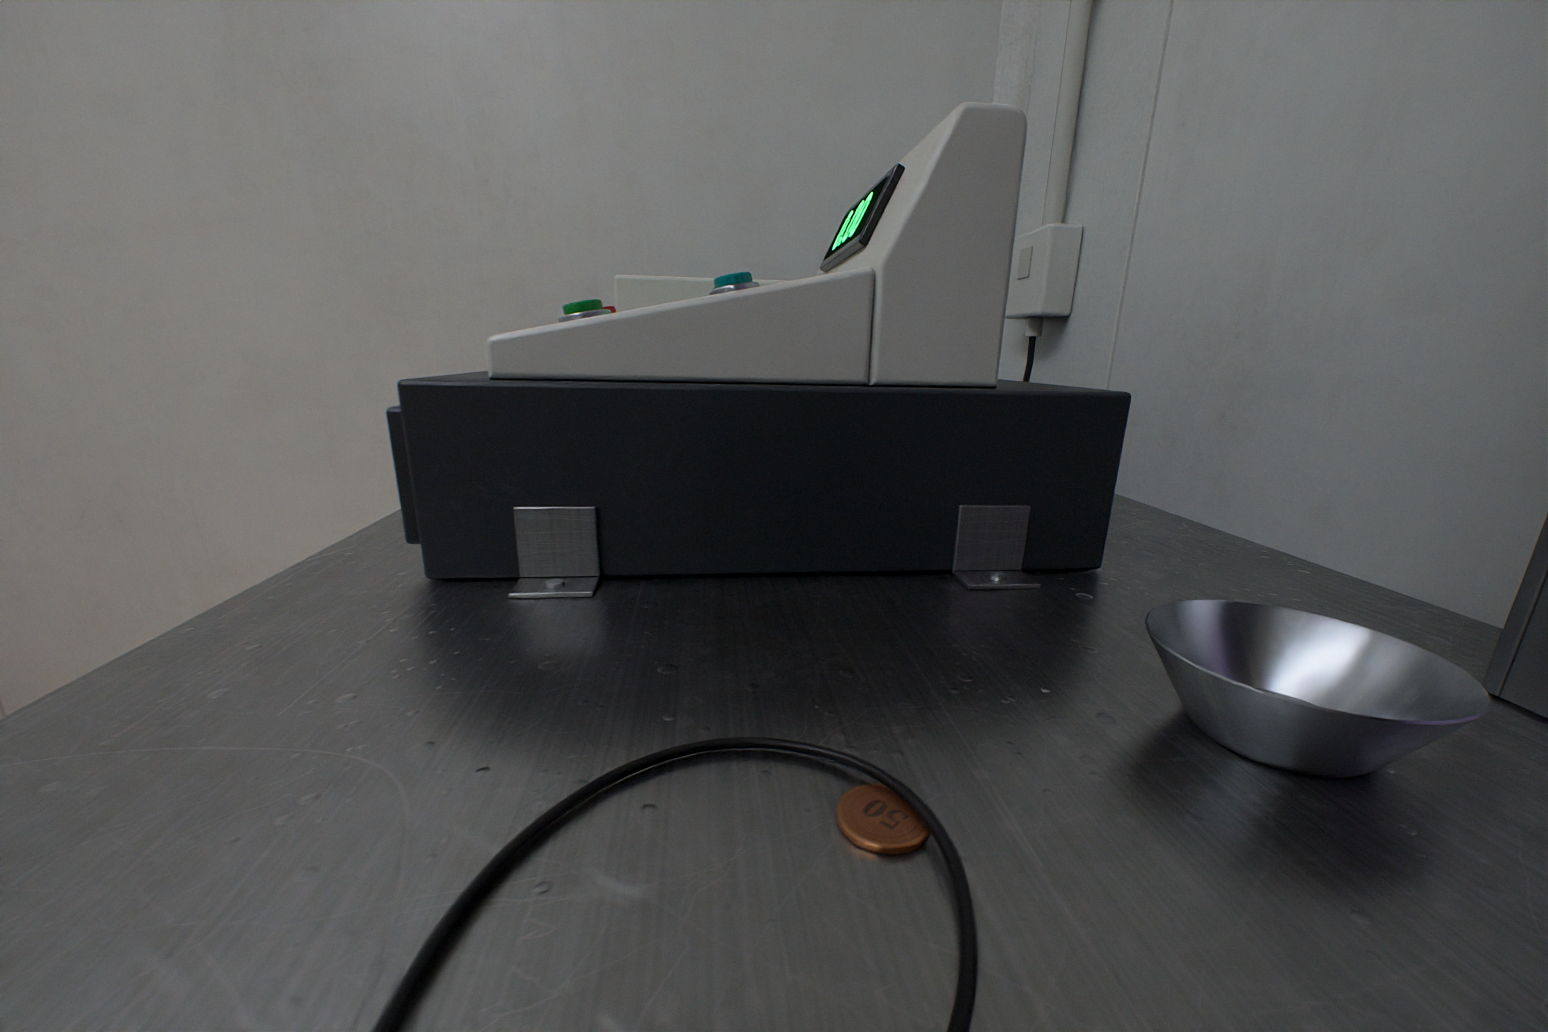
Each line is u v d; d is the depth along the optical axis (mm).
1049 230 635
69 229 704
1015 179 312
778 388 319
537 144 728
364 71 692
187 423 773
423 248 746
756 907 141
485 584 328
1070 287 650
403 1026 115
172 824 161
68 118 676
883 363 331
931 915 140
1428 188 335
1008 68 754
